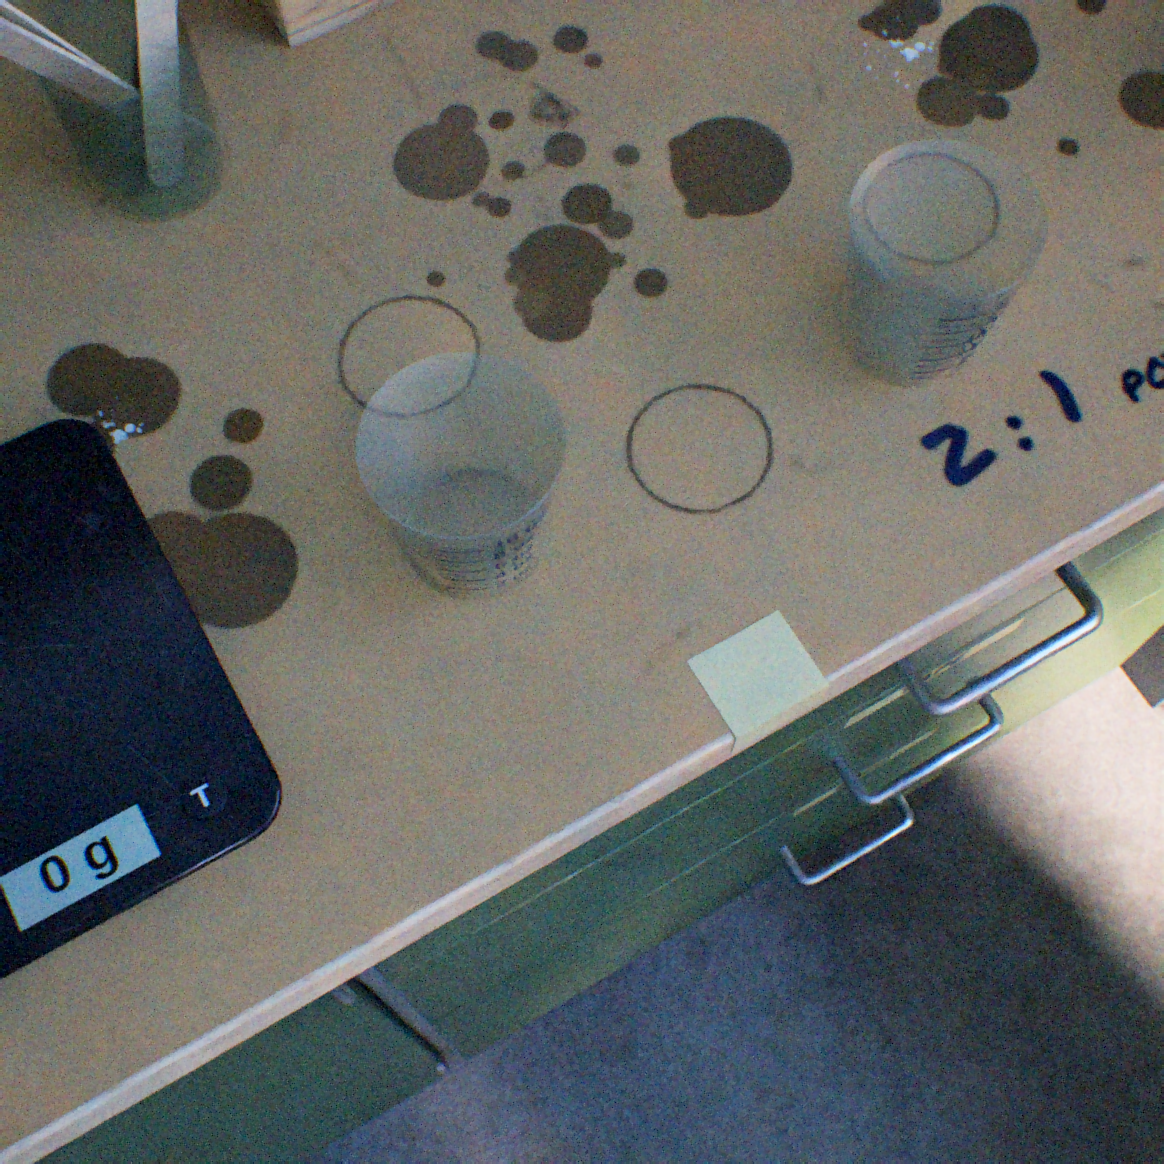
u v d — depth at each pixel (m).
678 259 0.710
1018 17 0.768
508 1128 1.399
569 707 0.622
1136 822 1.514
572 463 0.667
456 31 0.765
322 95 0.749
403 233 0.716
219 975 0.579
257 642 0.634
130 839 0.582
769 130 0.740
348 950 0.583
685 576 0.646
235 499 0.660
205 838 0.583
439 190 0.726
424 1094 1.411
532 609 0.640
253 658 0.631
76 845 0.581
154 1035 0.571
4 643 0.615
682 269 0.708
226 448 0.670
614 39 0.763
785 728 0.772
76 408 0.678
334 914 0.589
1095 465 0.667
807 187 0.727
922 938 1.468
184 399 0.680
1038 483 0.663
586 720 0.620
